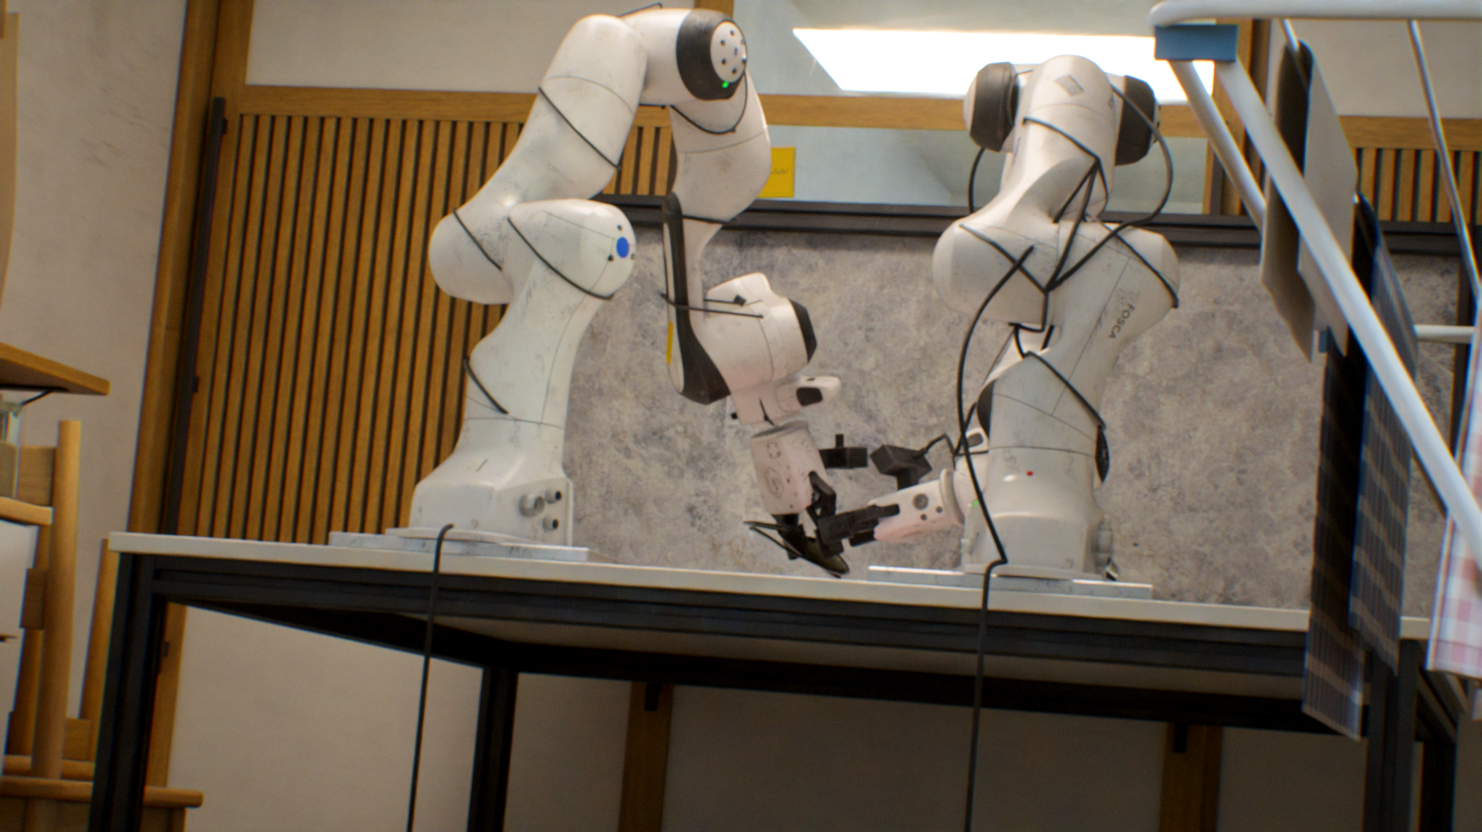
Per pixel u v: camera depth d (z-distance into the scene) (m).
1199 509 4.314
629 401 4.539
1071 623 3.088
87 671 3.904
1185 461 4.329
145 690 3.331
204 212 4.889
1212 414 4.330
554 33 4.839
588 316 3.396
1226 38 1.699
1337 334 1.956
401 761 4.720
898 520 3.802
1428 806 4.131
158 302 4.855
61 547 3.606
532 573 3.222
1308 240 1.685
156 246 4.867
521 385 3.366
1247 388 4.323
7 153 4.259
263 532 4.833
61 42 4.533
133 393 4.816
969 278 3.253
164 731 4.810
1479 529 1.635
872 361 4.460
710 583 3.174
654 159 4.773
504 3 4.866
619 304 4.566
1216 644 3.060
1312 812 4.390
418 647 4.109
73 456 3.611
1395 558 2.423
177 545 3.323
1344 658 2.377
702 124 3.670
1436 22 4.516
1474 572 1.670
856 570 4.419
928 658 4.006
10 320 4.427
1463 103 4.489
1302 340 1.958
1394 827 2.984
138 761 3.335
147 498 4.815
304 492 4.817
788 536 3.948
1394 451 2.386
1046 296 3.231
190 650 4.828
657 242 4.566
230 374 4.886
